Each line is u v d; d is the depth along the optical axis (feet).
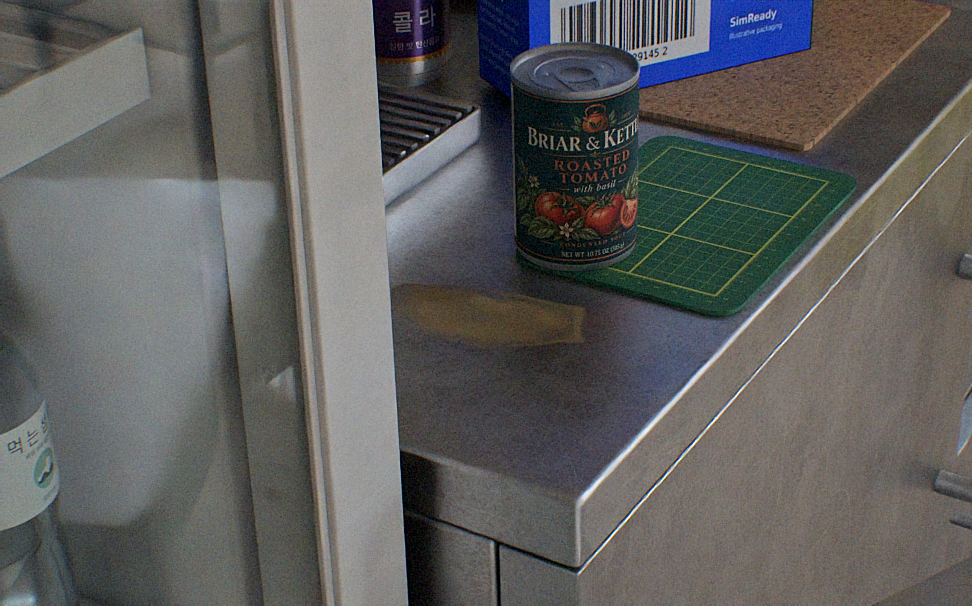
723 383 2.999
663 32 3.802
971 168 4.048
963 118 3.870
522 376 2.901
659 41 3.807
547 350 2.968
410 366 2.935
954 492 4.430
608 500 2.697
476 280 3.175
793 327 3.242
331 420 2.494
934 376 4.202
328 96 2.305
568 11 3.671
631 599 2.891
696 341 2.981
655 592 2.976
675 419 2.852
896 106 3.767
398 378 2.905
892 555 4.260
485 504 2.707
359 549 2.643
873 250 3.562
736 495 3.207
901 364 3.934
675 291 3.106
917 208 3.756
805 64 3.935
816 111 3.722
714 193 3.422
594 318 3.052
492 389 2.870
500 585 2.782
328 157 2.337
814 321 3.352
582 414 2.803
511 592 2.774
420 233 3.332
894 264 3.709
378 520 2.671
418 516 2.801
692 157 3.559
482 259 3.240
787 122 3.679
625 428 2.767
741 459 3.185
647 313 3.063
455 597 2.831
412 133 3.520
